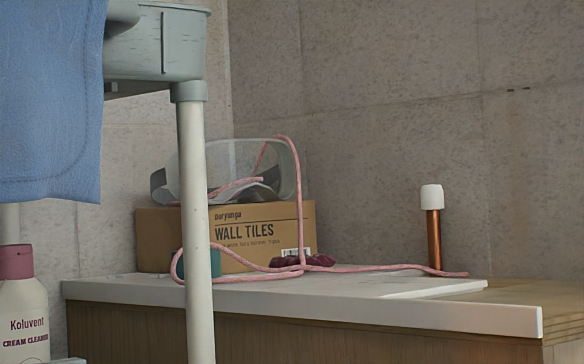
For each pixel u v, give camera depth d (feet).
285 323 3.092
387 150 3.930
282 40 4.350
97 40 2.451
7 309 3.396
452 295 3.062
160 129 4.370
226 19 4.616
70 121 2.395
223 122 4.594
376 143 3.971
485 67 3.585
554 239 3.400
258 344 3.185
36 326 3.466
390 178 3.923
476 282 3.126
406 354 2.739
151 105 4.346
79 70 2.427
